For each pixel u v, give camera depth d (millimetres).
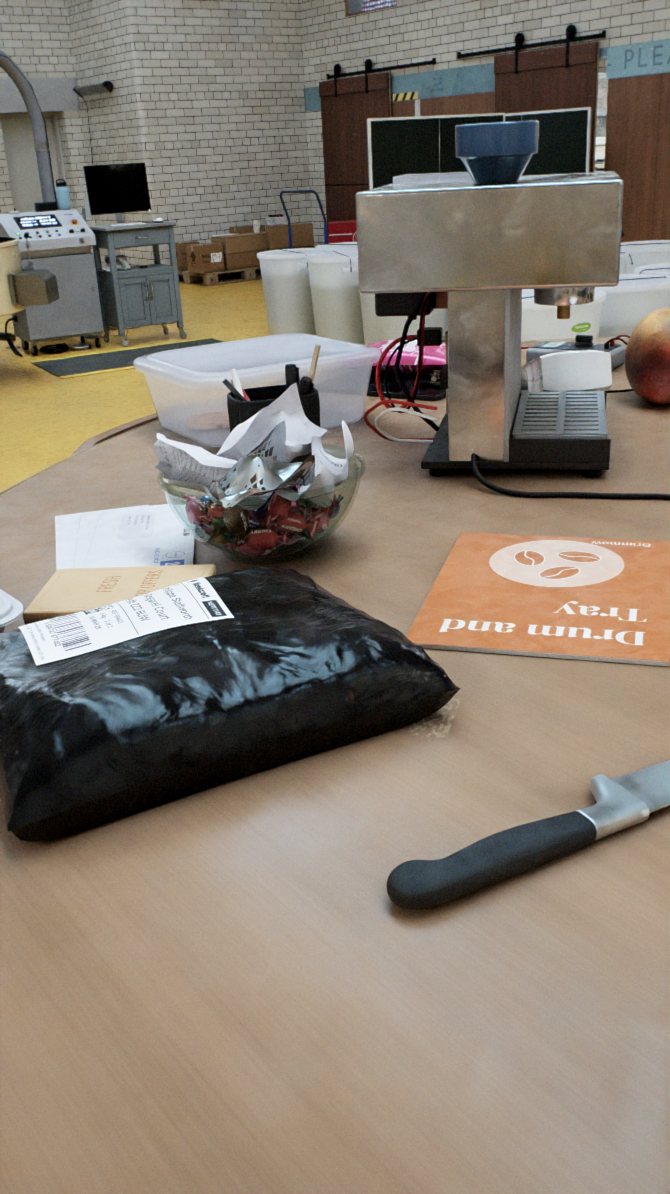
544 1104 459
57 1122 464
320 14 13099
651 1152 435
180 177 13065
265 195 13822
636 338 1607
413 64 12006
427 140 9782
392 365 1849
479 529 1145
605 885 591
